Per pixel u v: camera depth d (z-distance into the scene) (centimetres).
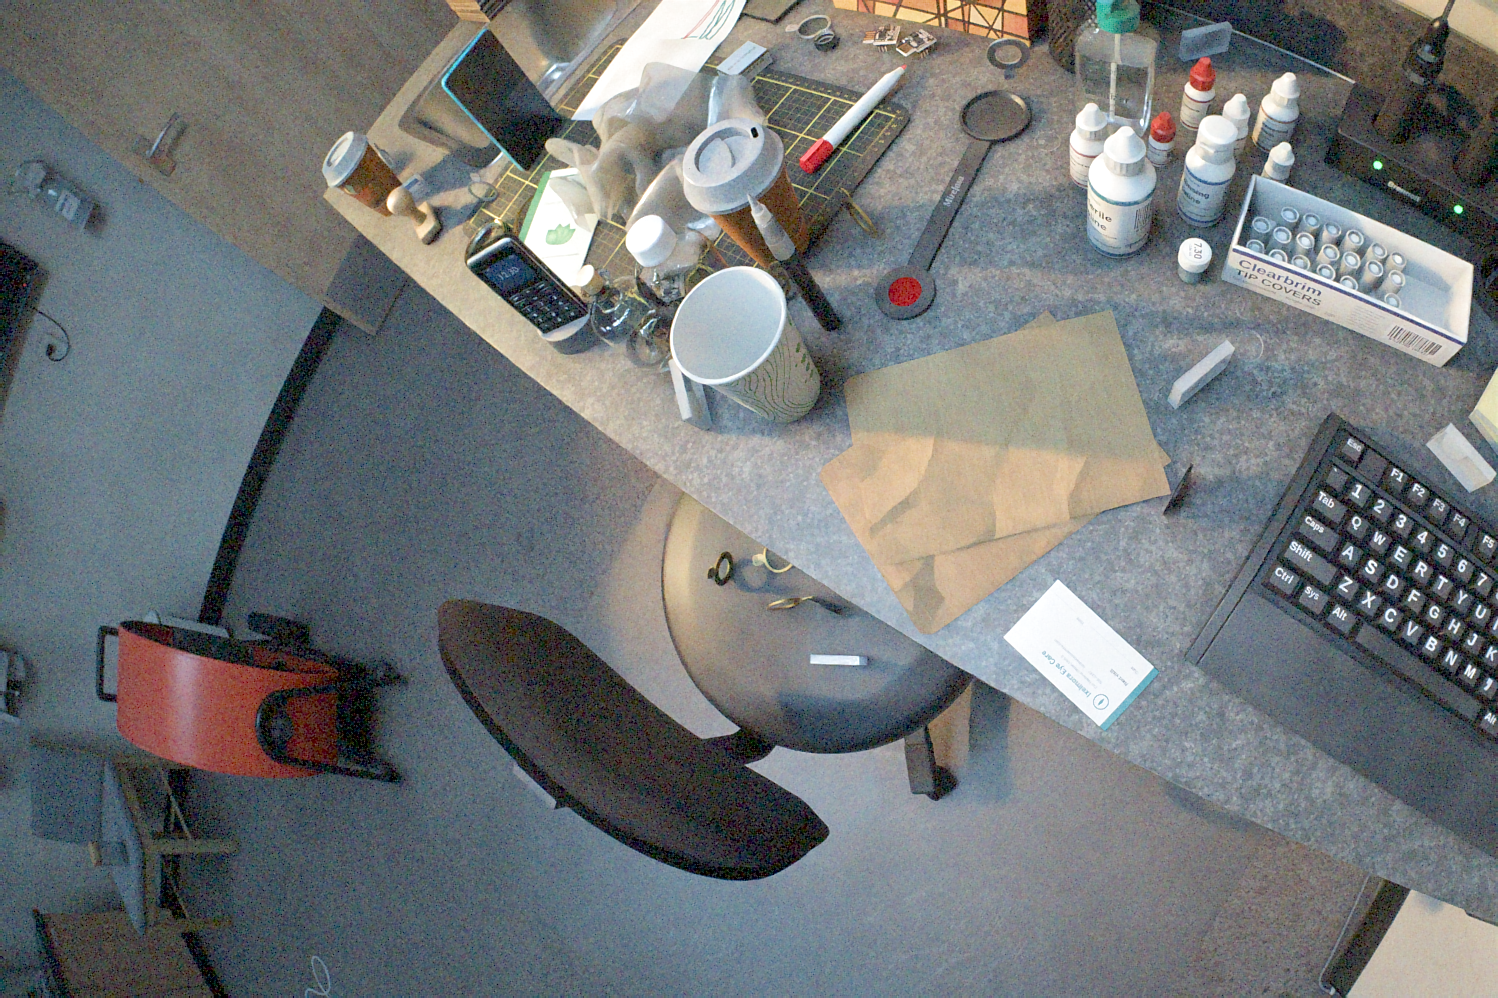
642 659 127.1
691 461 50.8
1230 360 49.1
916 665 69.9
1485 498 44.3
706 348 45.2
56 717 65.1
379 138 72.4
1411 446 46.0
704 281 42.3
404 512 143.3
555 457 142.2
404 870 115.6
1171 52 58.4
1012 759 116.5
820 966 107.2
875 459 49.1
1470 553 41.6
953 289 52.7
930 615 45.9
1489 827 36.8
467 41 75.5
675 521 77.5
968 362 50.6
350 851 117.2
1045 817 113.0
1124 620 44.8
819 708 69.3
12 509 51.7
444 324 159.0
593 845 116.4
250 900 111.3
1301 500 44.5
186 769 125.4
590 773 38.6
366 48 117.0
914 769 107.4
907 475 48.7
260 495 153.2
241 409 138.2
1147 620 44.7
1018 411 49.2
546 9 79.9
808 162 55.9
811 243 54.9
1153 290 51.2
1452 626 40.1
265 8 80.8
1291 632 42.1
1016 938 106.7
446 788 121.7
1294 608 42.9
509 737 39.8
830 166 57.2
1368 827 38.9
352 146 54.8
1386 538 42.2
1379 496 43.6
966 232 54.1
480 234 60.3
